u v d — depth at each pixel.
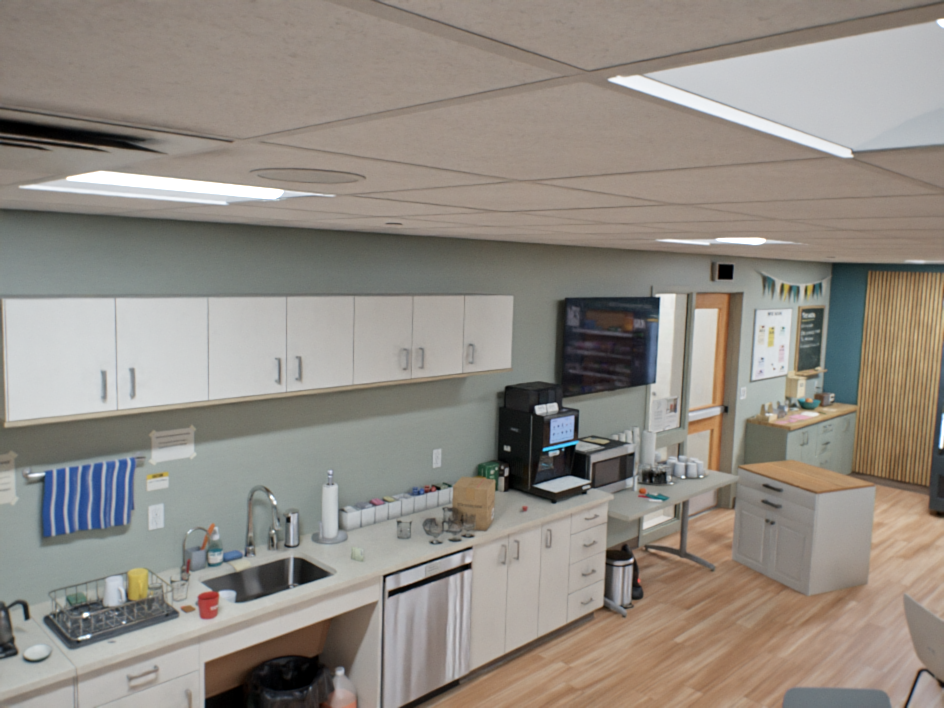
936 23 0.699
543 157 1.206
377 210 2.510
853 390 8.835
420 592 3.891
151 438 3.489
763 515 5.980
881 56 0.792
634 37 0.575
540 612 4.638
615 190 1.668
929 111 1.007
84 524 3.251
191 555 3.580
